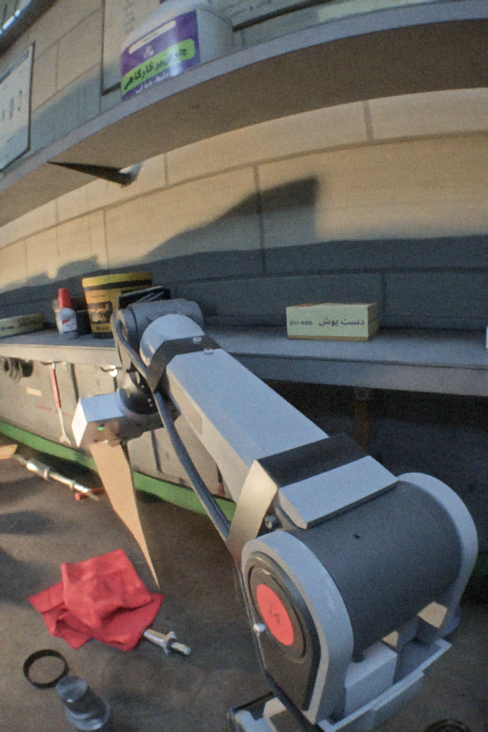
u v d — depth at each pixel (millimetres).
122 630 506
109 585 609
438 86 378
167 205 721
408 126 458
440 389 309
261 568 129
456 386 300
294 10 480
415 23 230
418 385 319
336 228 560
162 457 848
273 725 208
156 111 465
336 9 286
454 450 506
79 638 487
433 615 141
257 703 272
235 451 178
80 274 912
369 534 124
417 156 465
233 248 666
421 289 514
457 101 408
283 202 595
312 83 405
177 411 504
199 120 515
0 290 1186
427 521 130
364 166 511
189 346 276
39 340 710
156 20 432
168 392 270
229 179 636
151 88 393
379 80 384
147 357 306
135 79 482
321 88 418
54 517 843
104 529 800
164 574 653
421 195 479
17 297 1122
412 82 378
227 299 697
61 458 1161
